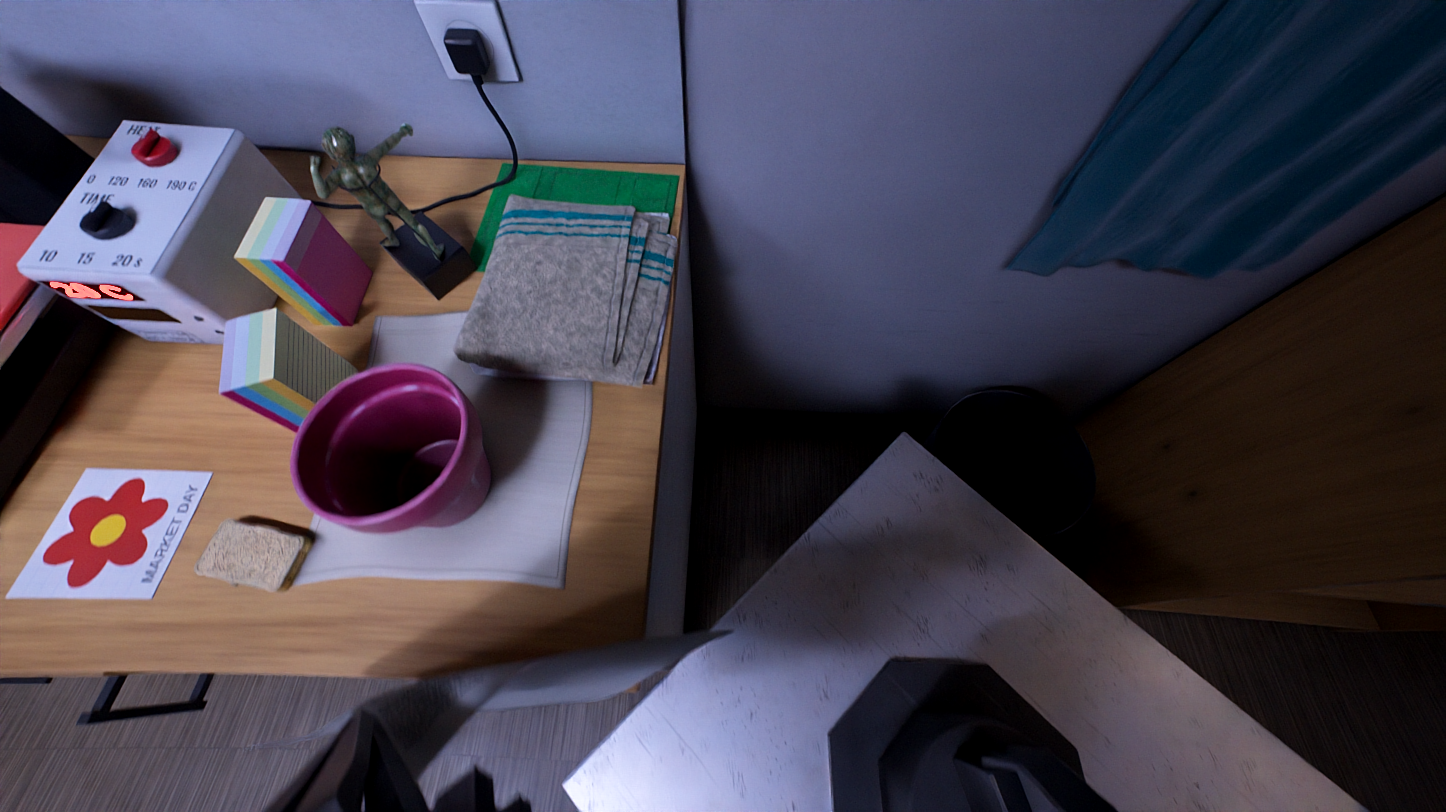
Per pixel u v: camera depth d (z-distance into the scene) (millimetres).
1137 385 1232
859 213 844
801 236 896
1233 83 528
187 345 646
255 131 754
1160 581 1152
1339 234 844
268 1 605
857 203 826
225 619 521
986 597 532
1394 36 510
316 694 1301
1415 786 1218
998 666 507
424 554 541
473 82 639
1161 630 1335
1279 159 602
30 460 590
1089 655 510
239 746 1263
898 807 418
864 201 822
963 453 1451
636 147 738
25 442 579
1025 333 1108
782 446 1541
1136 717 490
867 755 471
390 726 277
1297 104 562
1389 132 585
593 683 452
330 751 247
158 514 562
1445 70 535
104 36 658
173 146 586
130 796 1233
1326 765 1230
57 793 1241
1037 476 1278
